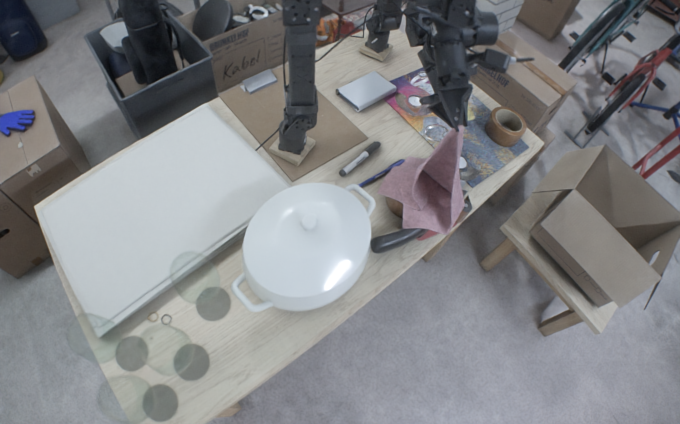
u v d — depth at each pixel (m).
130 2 1.081
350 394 1.347
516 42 1.381
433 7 0.514
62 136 1.398
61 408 1.285
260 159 0.823
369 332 1.459
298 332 0.674
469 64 0.572
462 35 0.556
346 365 1.399
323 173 0.837
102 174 0.806
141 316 0.683
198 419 0.599
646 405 1.255
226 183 0.793
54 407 1.284
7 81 2.225
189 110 1.488
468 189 0.822
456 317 1.482
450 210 0.735
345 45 1.061
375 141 0.883
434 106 0.810
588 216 0.959
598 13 2.809
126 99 1.239
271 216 0.624
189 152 0.833
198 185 0.790
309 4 0.500
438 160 0.710
